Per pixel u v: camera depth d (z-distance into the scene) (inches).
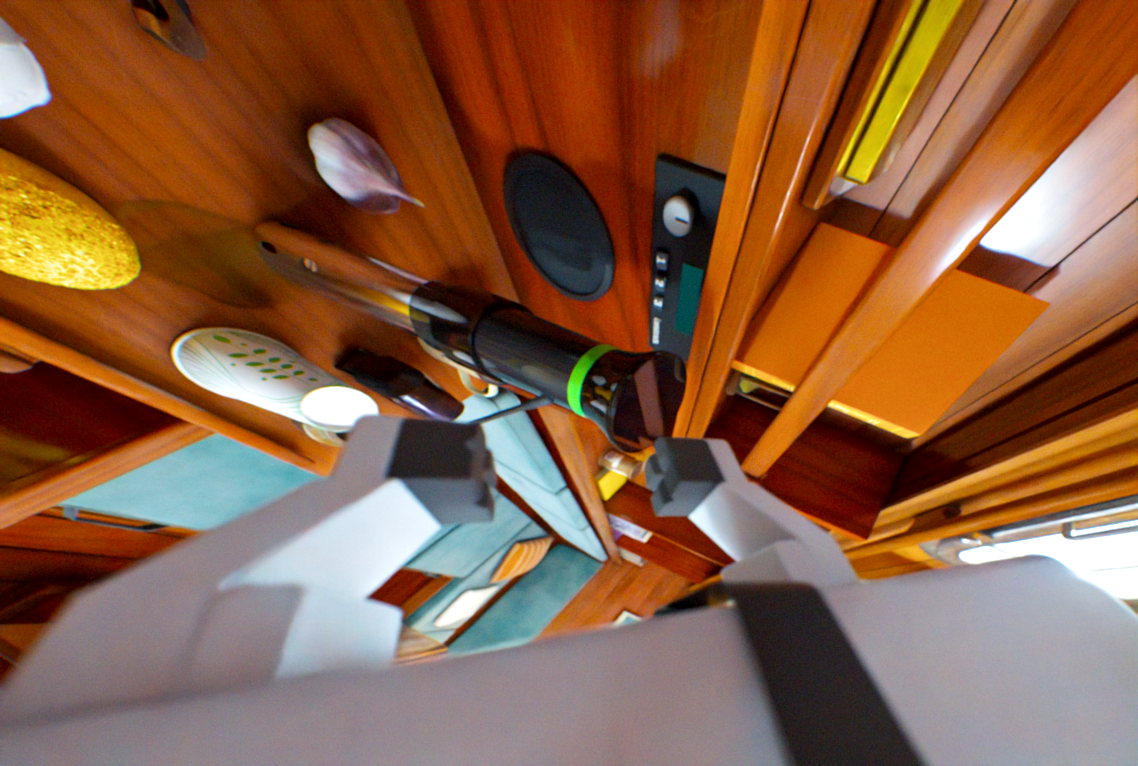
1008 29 7.88
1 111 5.61
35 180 6.34
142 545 34.77
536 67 8.91
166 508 23.14
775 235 7.11
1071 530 12.51
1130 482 9.28
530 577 87.98
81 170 7.06
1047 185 9.62
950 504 15.80
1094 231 9.99
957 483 14.43
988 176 5.38
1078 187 9.42
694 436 15.58
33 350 7.36
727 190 6.75
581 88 8.89
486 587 74.80
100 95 6.75
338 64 8.71
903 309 7.57
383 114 9.85
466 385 16.99
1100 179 9.16
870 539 22.18
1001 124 4.91
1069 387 12.13
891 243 12.25
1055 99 4.55
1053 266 11.02
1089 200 9.54
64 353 7.67
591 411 8.66
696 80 7.88
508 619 81.59
